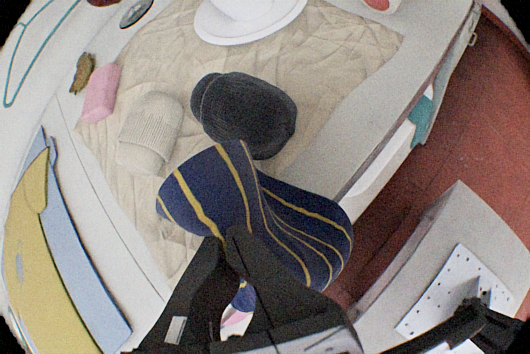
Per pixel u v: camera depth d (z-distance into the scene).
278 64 0.302
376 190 0.852
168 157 0.308
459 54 0.862
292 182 0.268
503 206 0.833
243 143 0.189
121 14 0.470
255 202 0.174
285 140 0.257
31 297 0.370
